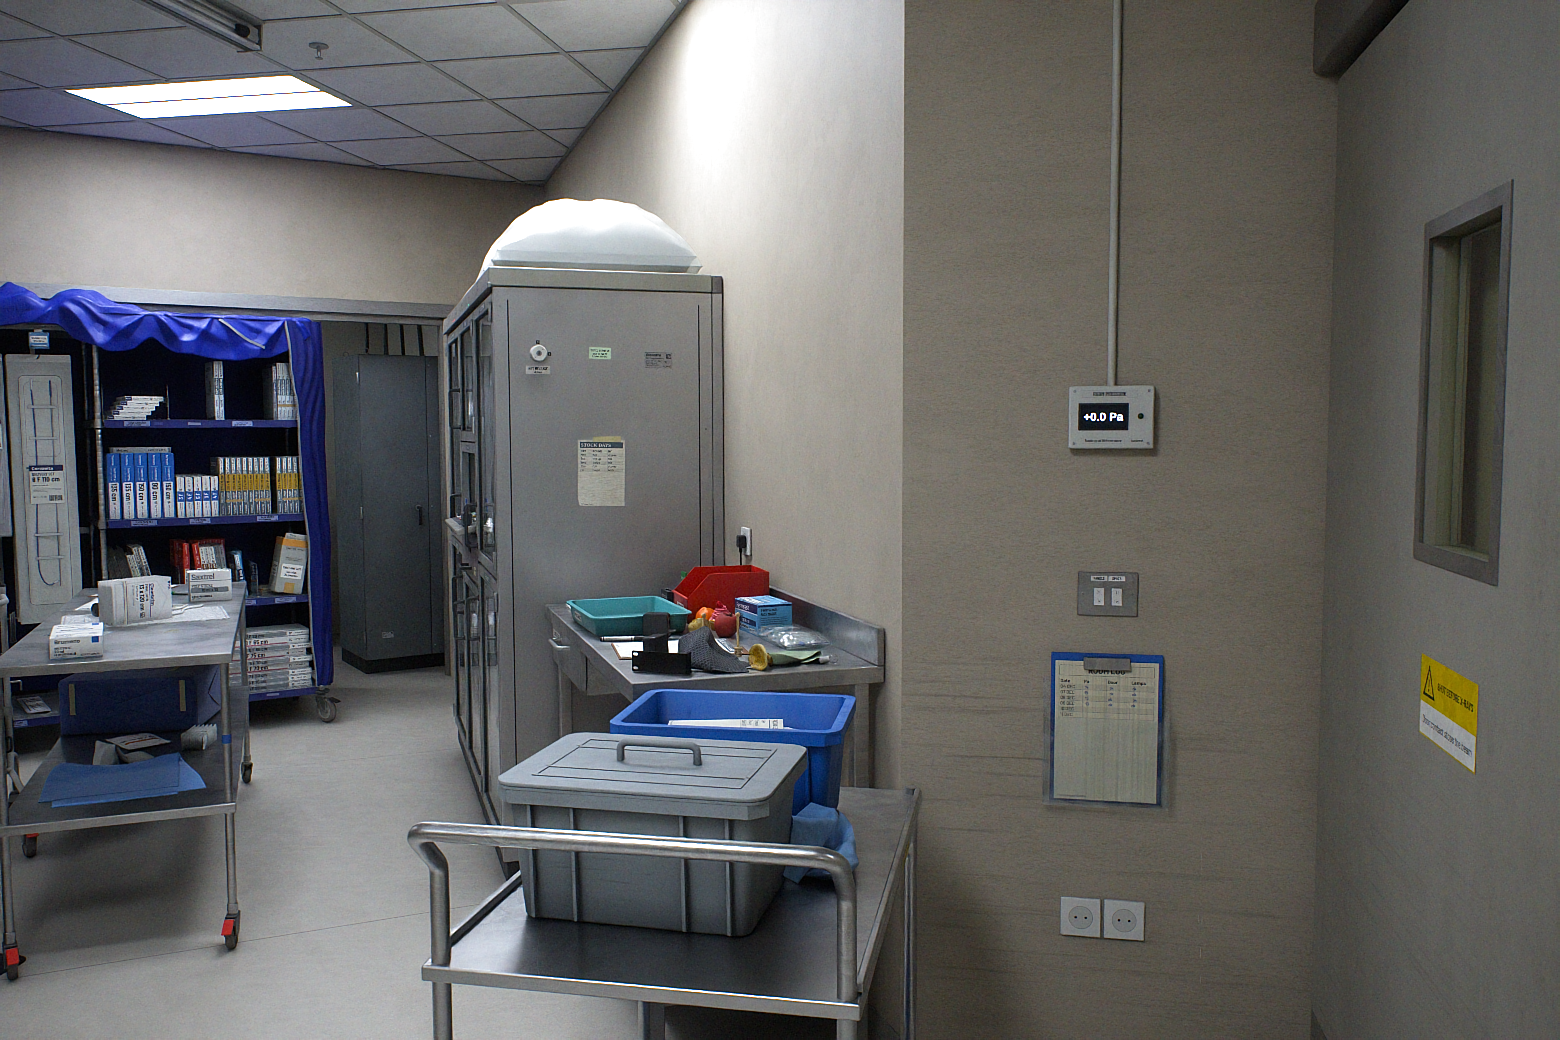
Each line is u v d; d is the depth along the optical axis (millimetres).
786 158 3458
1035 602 2662
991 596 2680
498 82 5423
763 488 3730
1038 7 2573
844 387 3096
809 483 3352
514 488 3903
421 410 7741
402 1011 3229
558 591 3969
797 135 3369
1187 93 2527
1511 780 1525
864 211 2947
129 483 5901
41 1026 3154
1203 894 2635
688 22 4397
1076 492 2628
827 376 3204
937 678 2716
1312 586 2547
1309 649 2557
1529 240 1489
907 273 2666
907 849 2110
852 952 1526
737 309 3932
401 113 5949
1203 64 2517
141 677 4458
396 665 7804
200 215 6674
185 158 6618
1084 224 2586
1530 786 1468
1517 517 1516
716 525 4121
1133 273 2573
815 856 1447
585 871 1758
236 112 5915
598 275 3936
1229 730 2601
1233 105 2511
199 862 4349
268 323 6158
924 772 2737
